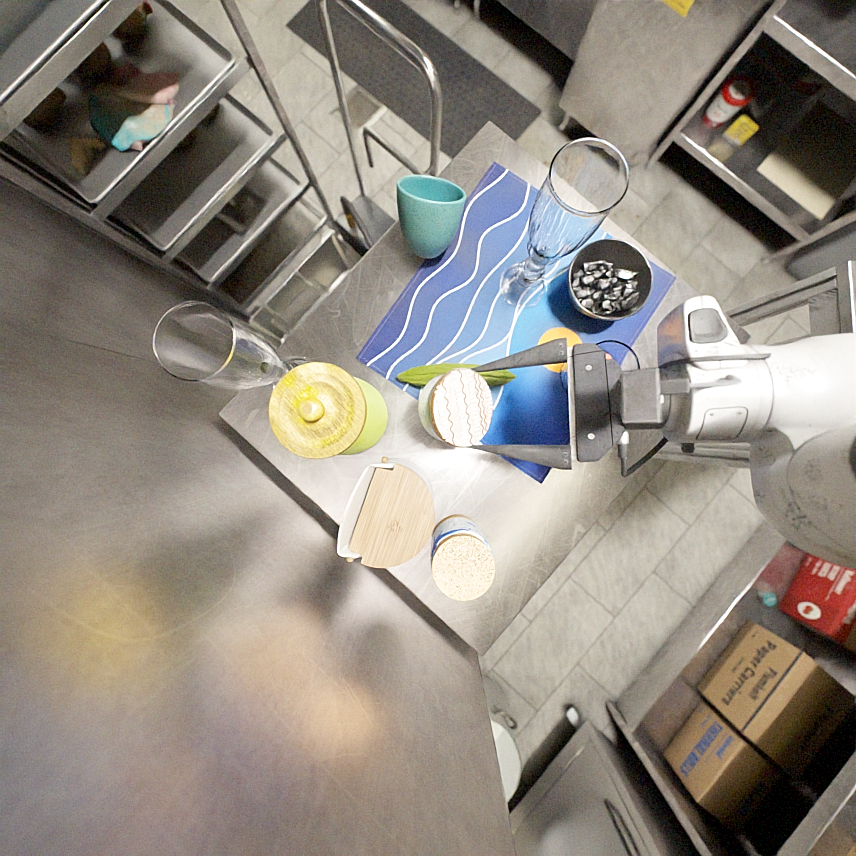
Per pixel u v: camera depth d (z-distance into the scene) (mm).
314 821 160
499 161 453
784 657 995
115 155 665
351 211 822
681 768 1047
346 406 285
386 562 325
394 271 444
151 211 831
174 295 848
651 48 971
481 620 415
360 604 333
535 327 437
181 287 1000
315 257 1046
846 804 702
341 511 424
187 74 676
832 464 159
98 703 139
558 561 419
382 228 968
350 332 439
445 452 428
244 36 620
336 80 663
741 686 1029
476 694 352
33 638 141
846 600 1001
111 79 673
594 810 918
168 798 132
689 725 1105
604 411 265
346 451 324
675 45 932
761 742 953
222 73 652
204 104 659
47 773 116
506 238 445
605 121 1210
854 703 998
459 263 443
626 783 927
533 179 451
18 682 128
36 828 106
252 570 265
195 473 313
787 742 953
